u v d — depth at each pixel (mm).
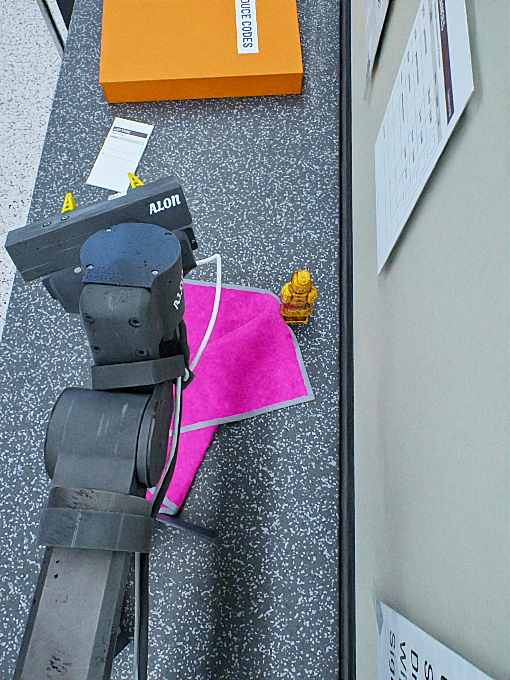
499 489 226
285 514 605
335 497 610
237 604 575
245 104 794
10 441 636
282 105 792
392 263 443
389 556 405
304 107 790
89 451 279
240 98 798
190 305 687
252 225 727
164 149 770
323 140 771
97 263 294
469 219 276
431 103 331
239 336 649
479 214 263
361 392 553
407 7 434
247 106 793
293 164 758
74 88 808
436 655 273
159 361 303
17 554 595
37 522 606
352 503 560
